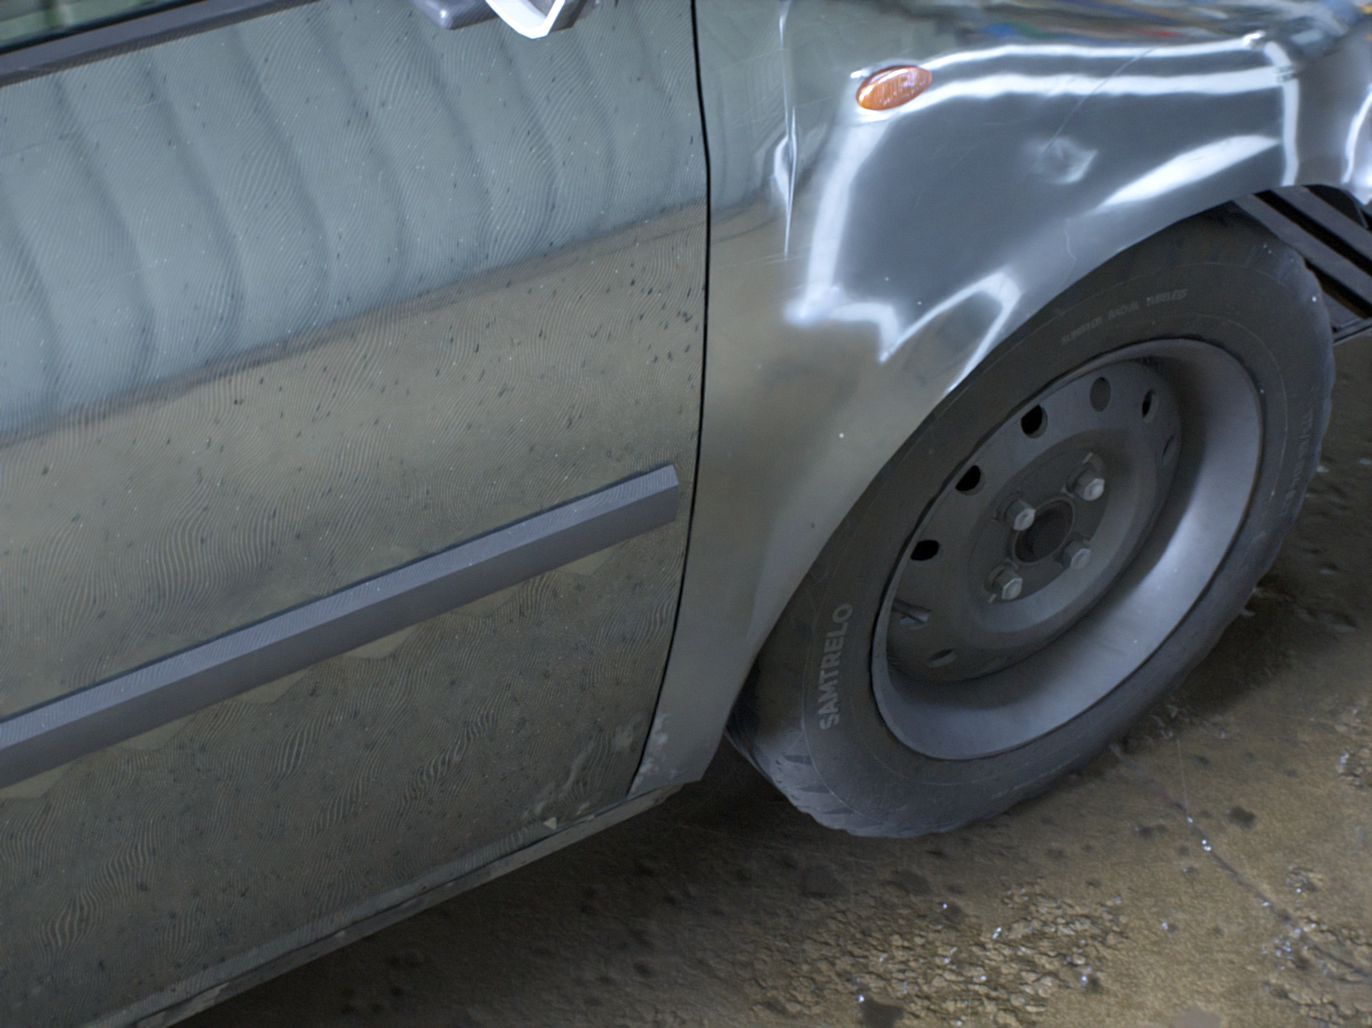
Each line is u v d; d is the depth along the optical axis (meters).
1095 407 2.187
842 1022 2.151
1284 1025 2.170
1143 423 2.144
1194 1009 2.178
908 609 2.079
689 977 2.175
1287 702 2.462
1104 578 2.232
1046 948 2.219
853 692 2.067
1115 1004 2.179
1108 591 2.296
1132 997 2.185
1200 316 2.053
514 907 2.222
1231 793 2.367
